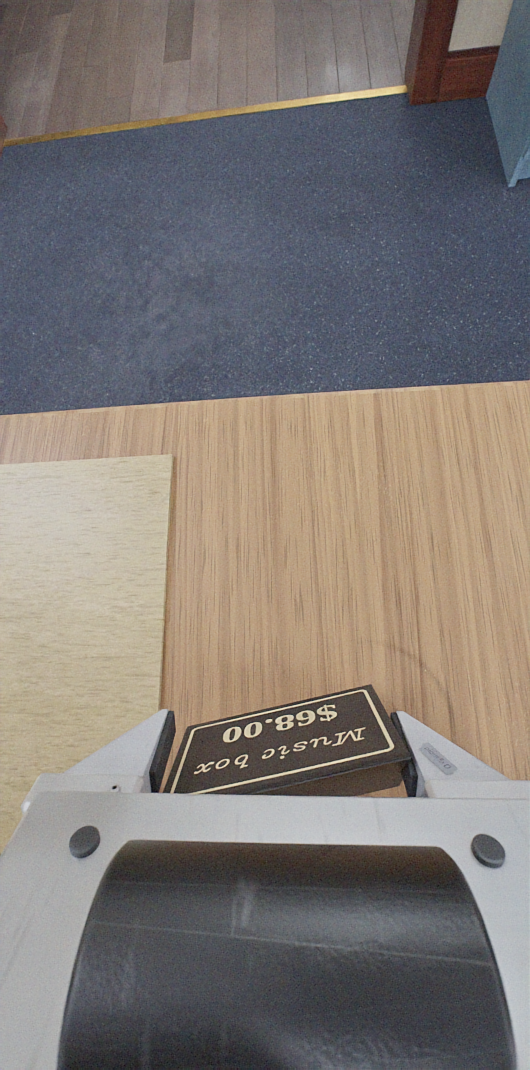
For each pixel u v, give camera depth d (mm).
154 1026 57
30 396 1352
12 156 1696
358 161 1488
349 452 210
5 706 190
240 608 195
